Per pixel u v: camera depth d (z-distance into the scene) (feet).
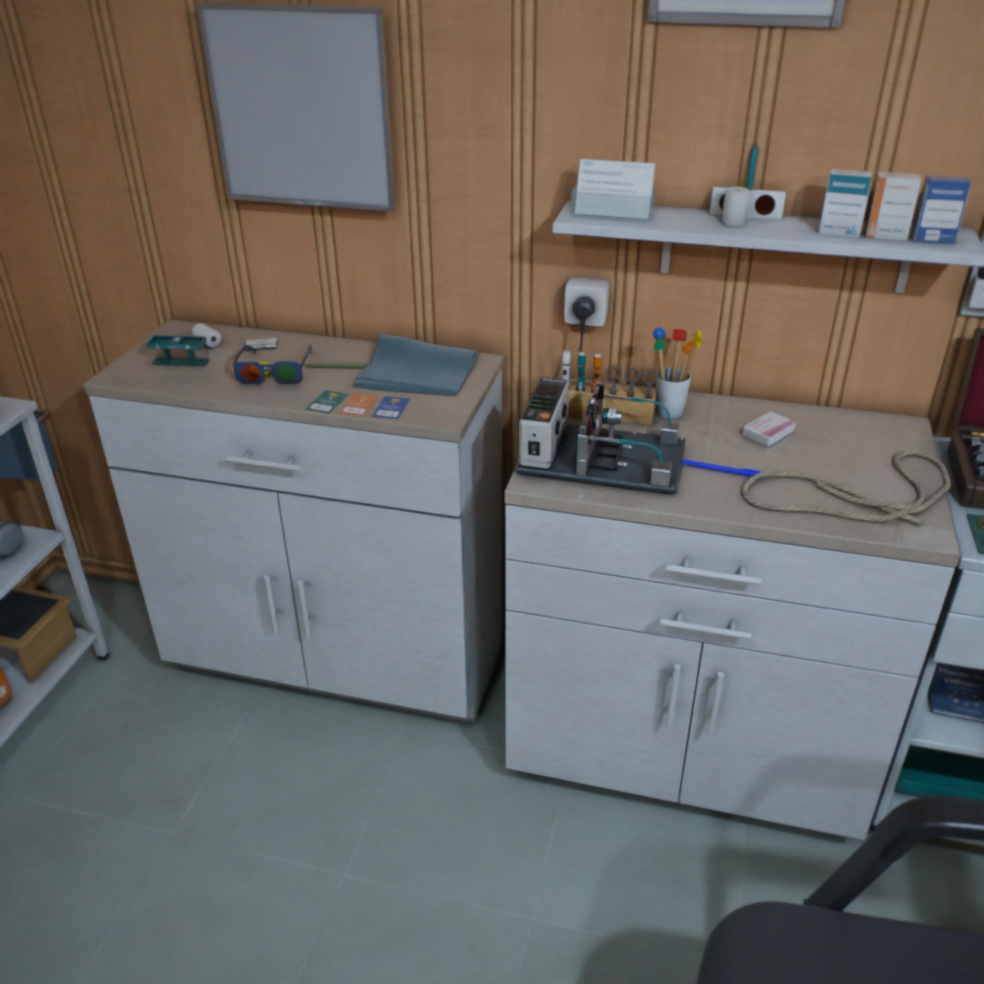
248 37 5.975
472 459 6.412
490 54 5.817
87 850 6.743
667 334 6.510
